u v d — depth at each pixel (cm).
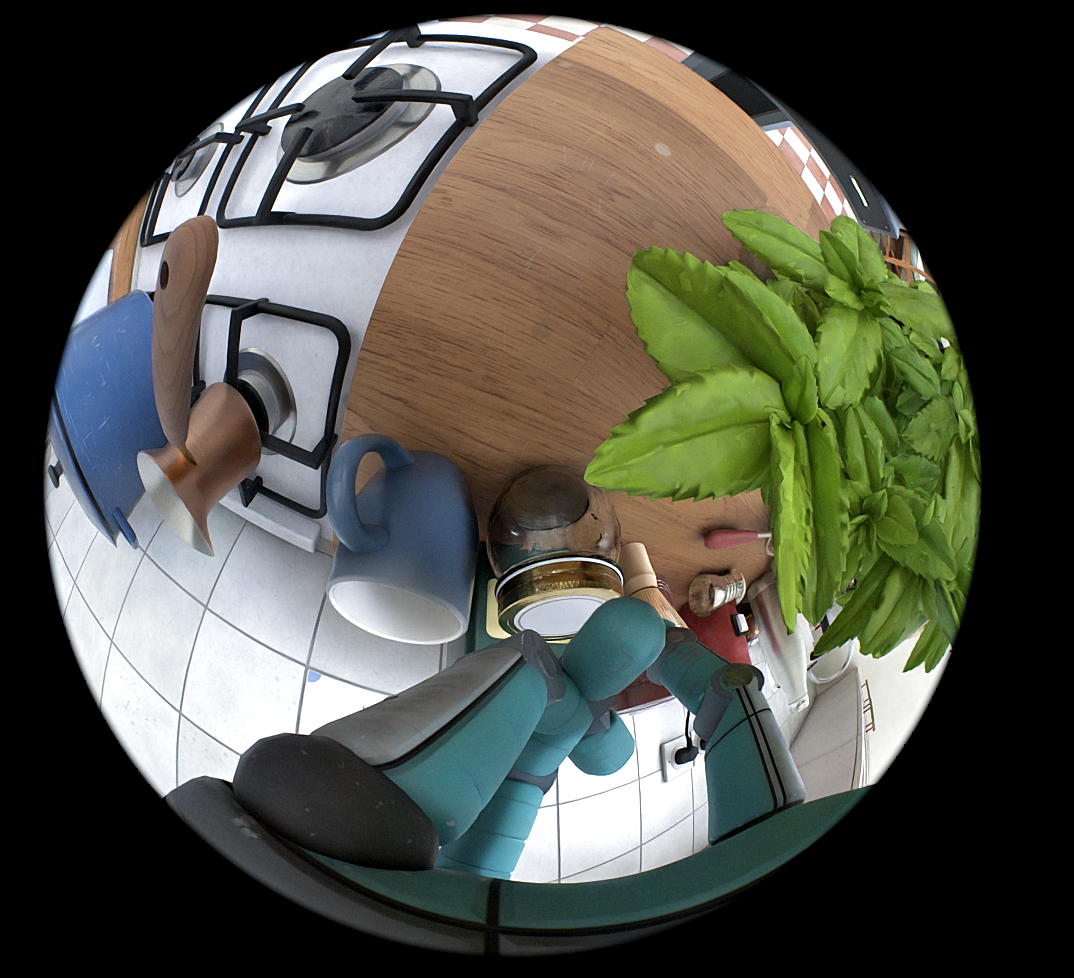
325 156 6.2
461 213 9.3
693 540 25.1
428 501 14.2
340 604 13.2
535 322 13.4
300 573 28.1
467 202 8.9
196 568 18.1
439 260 11.0
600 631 5.8
